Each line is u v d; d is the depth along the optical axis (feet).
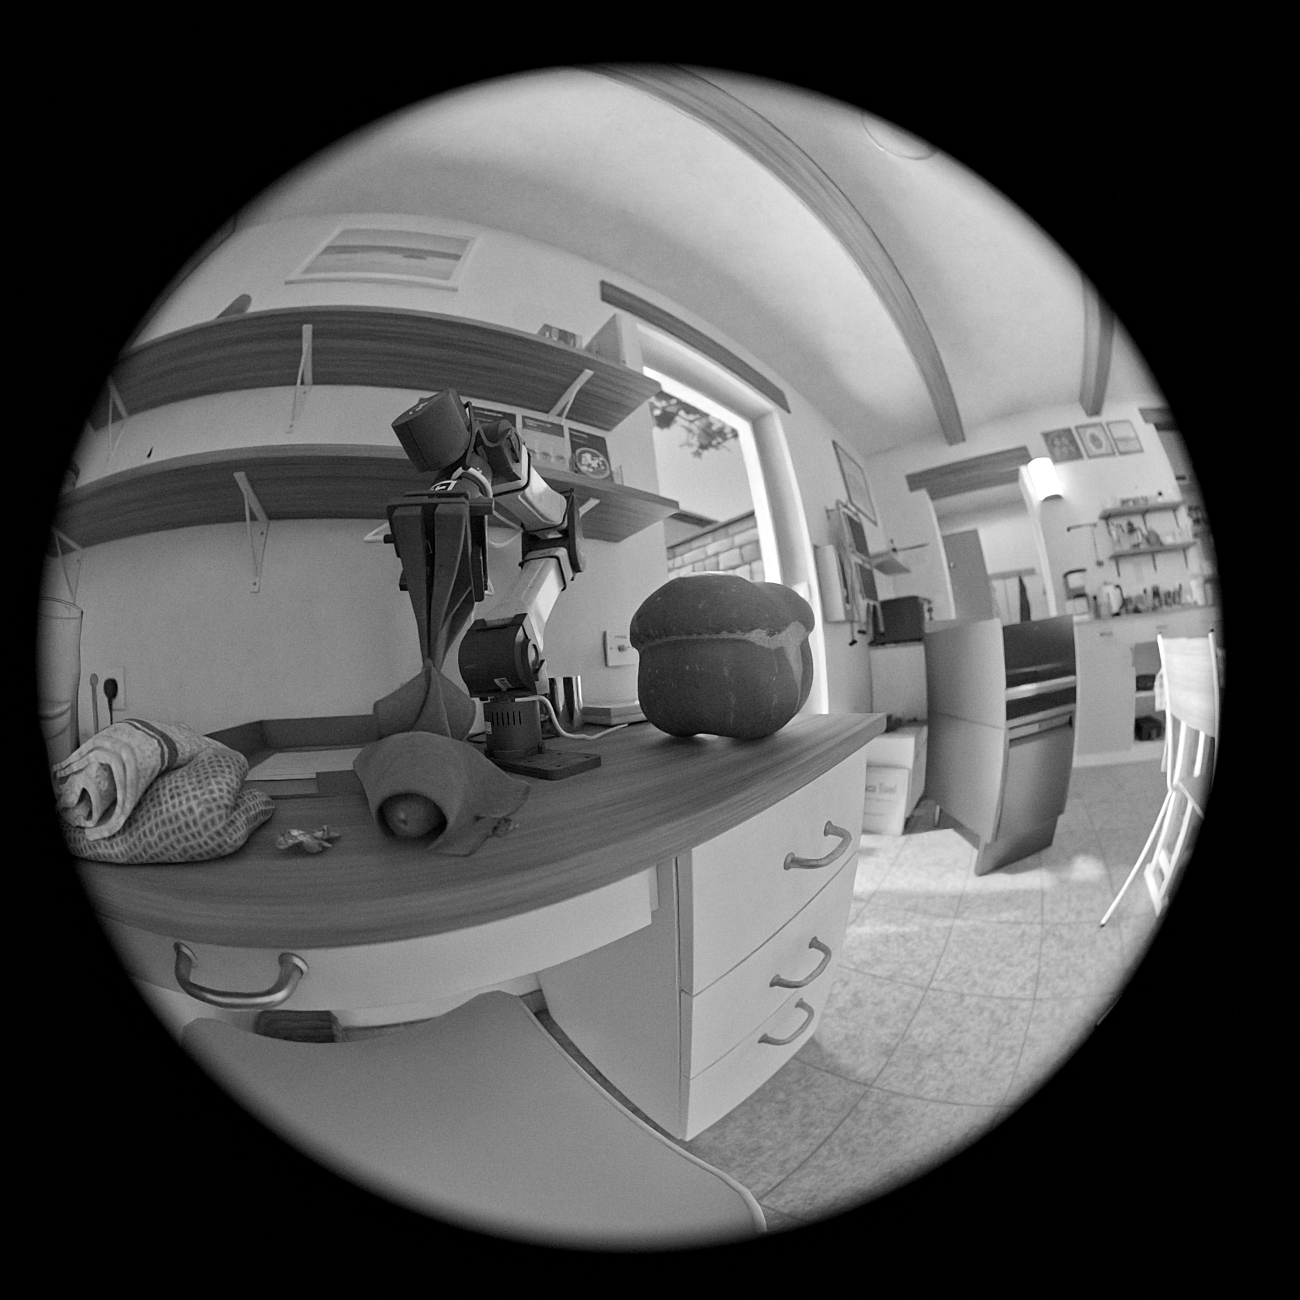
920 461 7.033
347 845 0.514
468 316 2.190
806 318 4.025
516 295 2.468
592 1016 1.394
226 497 1.018
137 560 0.722
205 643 1.162
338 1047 0.476
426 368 1.802
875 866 3.653
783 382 5.745
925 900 2.602
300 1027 0.765
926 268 1.988
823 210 1.571
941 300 2.482
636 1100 1.105
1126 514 2.125
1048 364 2.173
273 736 1.332
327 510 1.587
